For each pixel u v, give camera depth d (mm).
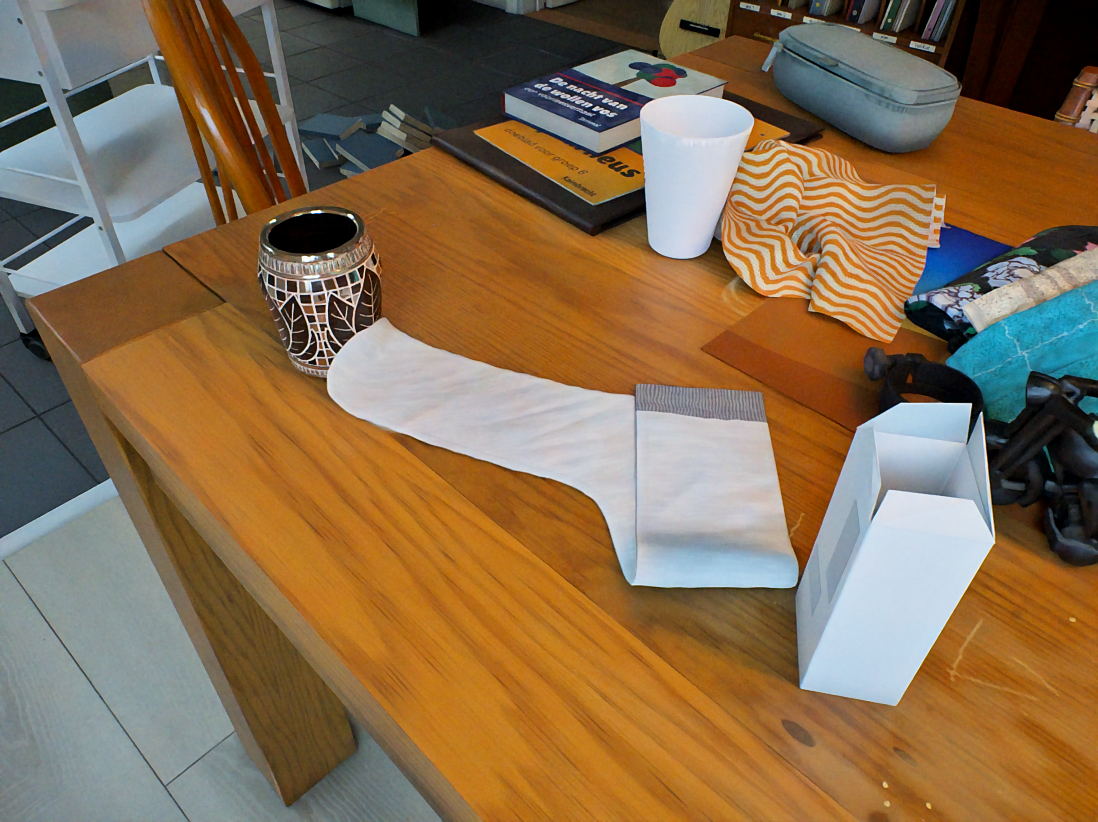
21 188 1529
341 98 2978
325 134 2504
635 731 372
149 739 1144
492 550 450
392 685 388
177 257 684
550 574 438
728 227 662
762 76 1020
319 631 411
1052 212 752
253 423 528
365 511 471
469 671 394
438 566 442
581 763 360
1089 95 928
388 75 3162
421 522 465
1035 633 412
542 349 590
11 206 2335
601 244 704
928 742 368
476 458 503
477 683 389
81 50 1293
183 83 796
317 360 547
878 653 358
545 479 491
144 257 683
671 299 640
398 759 477
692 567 424
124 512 1462
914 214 698
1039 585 434
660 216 658
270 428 524
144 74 3156
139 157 1634
